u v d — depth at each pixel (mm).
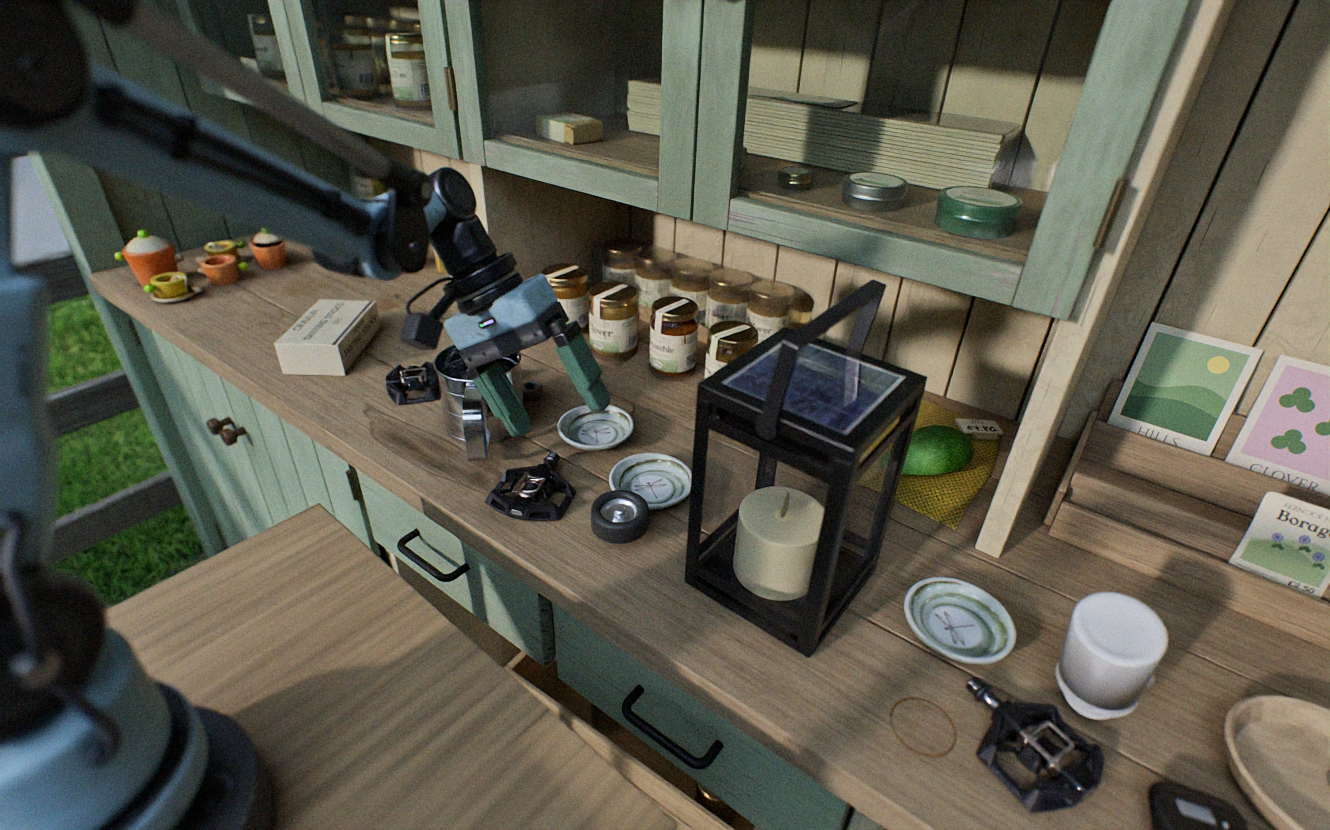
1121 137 497
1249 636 650
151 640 567
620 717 791
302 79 1097
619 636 648
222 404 1214
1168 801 490
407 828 452
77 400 1494
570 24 1000
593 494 792
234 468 1339
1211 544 684
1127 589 695
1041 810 503
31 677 301
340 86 1159
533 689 1175
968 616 649
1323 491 737
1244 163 700
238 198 387
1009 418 956
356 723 512
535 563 699
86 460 2153
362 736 504
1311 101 653
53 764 320
